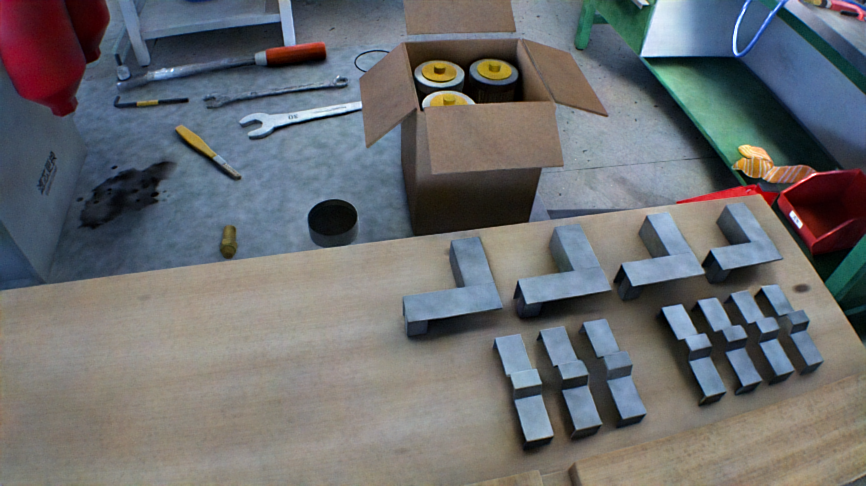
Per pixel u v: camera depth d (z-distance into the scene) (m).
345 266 0.583
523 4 2.873
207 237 0.770
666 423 0.477
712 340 0.538
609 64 2.500
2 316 0.515
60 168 0.778
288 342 0.520
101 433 0.445
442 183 0.714
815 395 0.337
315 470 0.441
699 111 1.979
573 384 0.478
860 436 0.315
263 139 0.917
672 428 0.474
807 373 0.512
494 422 0.476
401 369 0.507
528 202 0.766
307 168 0.873
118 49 2.480
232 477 0.431
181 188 0.834
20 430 0.436
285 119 0.942
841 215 1.641
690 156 2.078
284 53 1.050
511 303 0.561
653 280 0.546
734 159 1.800
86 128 0.931
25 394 0.460
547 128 0.628
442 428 0.471
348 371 0.503
